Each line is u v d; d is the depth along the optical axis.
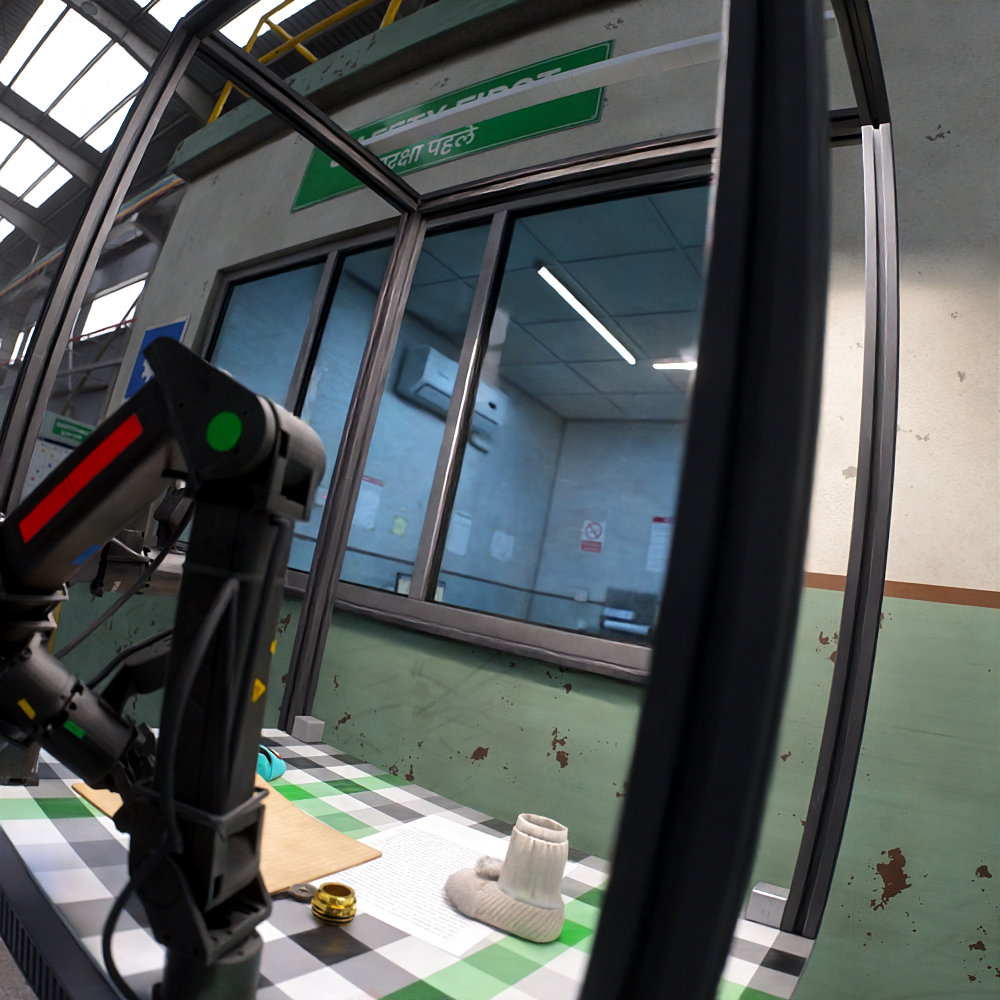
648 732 0.203
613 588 4.982
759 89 0.249
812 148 0.221
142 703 1.935
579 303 3.413
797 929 0.604
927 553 0.896
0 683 0.370
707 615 0.211
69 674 0.419
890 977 0.751
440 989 0.428
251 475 0.372
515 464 5.051
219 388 0.371
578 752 1.122
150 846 0.332
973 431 0.895
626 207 2.528
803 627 0.973
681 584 0.210
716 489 0.212
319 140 1.070
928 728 0.832
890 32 1.108
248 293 3.074
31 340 0.728
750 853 0.198
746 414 0.221
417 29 1.874
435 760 1.279
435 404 4.077
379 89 2.094
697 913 0.178
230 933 0.332
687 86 1.363
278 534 0.373
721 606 0.210
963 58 1.010
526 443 5.158
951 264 0.964
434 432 4.272
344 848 0.652
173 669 0.357
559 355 4.243
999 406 0.880
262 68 0.929
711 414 0.219
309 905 0.517
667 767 0.197
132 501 0.417
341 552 1.155
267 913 0.375
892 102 1.079
